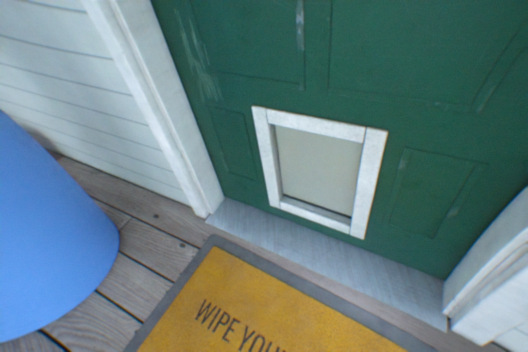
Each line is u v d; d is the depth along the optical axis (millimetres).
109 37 691
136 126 1006
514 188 598
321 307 907
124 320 980
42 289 923
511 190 604
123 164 1330
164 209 1291
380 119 629
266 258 1056
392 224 847
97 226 1068
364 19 510
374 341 829
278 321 896
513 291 619
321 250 1043
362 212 857
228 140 961
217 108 871
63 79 1027
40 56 988
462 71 495
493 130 538
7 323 941
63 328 999
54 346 969
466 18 450
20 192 795
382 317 876
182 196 1253
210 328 911
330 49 576
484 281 681
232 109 843
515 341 783
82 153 1508
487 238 671
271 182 987
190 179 1061
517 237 560
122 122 1037
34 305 940
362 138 672
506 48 455
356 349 821
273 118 768
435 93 538
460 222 719
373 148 676
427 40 487
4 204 768
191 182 1071
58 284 952
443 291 892
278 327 885
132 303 1015
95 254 1045
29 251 846
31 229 832
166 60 800
